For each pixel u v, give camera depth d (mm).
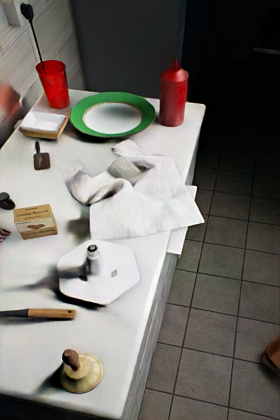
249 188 2206
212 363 1578
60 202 1056
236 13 2804
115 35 1813
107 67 1966
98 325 825
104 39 1842
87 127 1238
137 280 870
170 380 1538
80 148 1200
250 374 1549
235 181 2244
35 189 1089
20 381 756
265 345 1622
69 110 1328
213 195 2176
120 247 929
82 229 994
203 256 1911
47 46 1602
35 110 1330
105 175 1111
